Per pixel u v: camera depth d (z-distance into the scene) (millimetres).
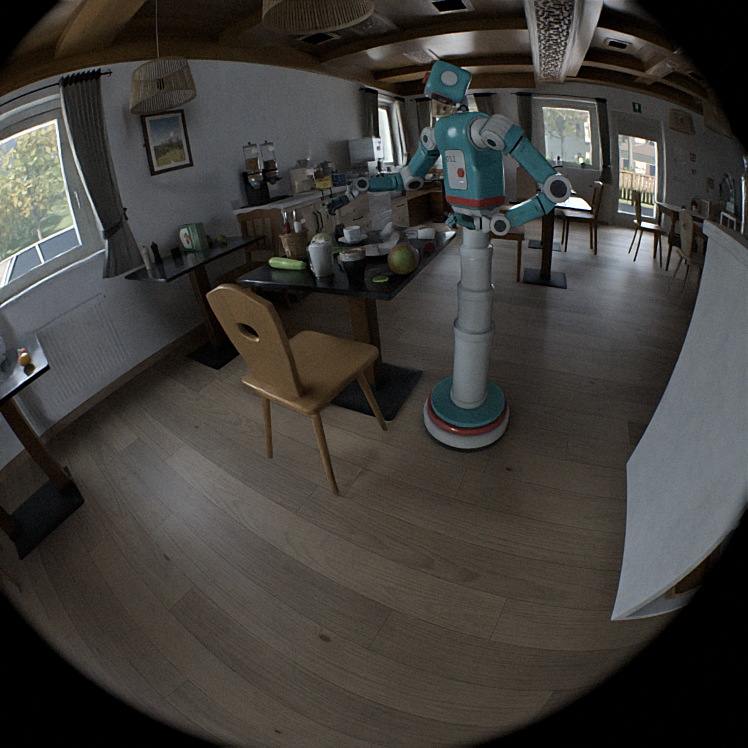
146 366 2247
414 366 1866
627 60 2133
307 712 434
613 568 630
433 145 964
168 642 611
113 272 1845
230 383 1955
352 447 1403
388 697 475
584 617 526
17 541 768
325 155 3711
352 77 3794
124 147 1743
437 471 1216
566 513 898
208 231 2576
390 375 1800
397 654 610
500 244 3762
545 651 480
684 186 3103
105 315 1830
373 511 1101
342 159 4020
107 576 802
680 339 1534
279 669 579
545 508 947
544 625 566
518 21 1889
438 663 558
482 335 1116
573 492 963
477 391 1252
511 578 755
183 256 2012
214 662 576
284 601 805
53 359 1519
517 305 2328
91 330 1750
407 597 783
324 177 3118
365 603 783
